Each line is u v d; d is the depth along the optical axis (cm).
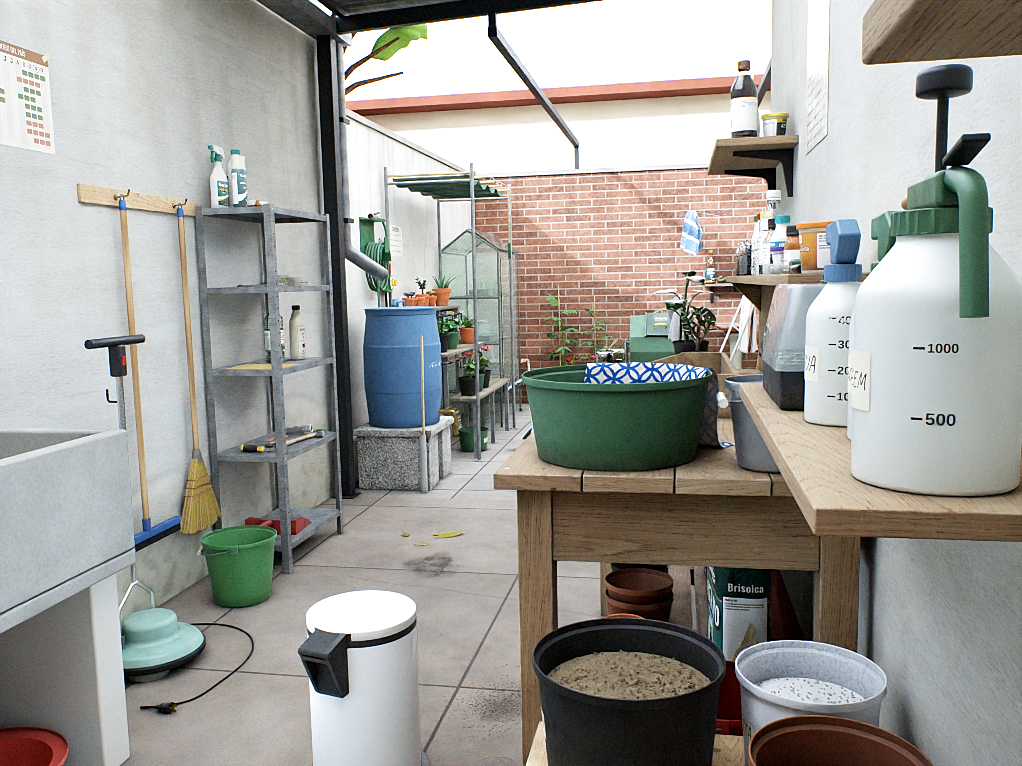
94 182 293.0
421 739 228.7
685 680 124.6
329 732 198.3
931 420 60.6
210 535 337.6
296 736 231.6
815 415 91.2
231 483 383.3
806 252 135.0
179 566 343.2
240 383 391.2
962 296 56.7
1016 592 80.8
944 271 60.1
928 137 109.1
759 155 236.6
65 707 213.3
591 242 823.0
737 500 140.8
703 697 113.0
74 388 283.3
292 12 423.1
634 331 769.7
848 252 88.4
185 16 347.3
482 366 616.3
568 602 323.7
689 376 160.9
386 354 498.6
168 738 232.0
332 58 464.9
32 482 180.8
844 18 163.7
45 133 270.1
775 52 278.0
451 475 541.7
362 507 468.5
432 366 508.6
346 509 465.1
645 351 767.2
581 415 142.8
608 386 139.4
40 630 212.0
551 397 145.7
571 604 321.6
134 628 270.7
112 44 302.3
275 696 254.5
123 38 308.3
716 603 201.7
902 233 63.3
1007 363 60.0
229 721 240.4
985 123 89.0
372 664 195.2
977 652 91.3
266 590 331.6
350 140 523.0
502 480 144.2
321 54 463.7
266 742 228.9
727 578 197.0
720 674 115.4
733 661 190.6
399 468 504.5
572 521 146.4
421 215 668.7
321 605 207.8
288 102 439.4
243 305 393.9
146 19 321.7
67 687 212.5
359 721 196.2
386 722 198.2
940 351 59.8
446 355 584.4
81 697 212.0
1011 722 82.0
